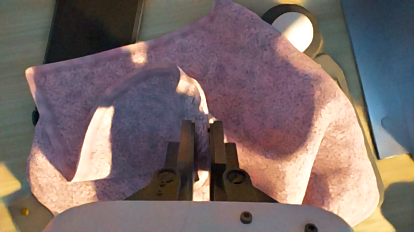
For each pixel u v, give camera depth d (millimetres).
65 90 228
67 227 93
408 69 258
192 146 152
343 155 220
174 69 172
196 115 168
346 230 94
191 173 143
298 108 210
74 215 97
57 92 224
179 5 272
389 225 267
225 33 253
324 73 216
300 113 209
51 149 221
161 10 271
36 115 246
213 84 258
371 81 274
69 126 225
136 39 259
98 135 204
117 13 257
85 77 238
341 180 221
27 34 262
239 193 126
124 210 98
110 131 210
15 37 261
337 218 98
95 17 256
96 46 254
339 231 94
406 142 271
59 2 255
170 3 272
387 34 274
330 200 222
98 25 255
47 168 218
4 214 249
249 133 241
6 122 255
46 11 265
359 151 222
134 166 221
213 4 257
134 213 97
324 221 97
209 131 168
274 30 228
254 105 239
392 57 274
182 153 145
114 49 247
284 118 219
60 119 223
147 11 270
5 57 259
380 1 275
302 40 232
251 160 218
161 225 93
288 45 220
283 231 93
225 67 257
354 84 276
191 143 154
